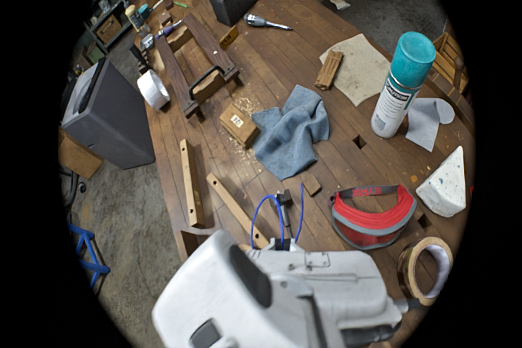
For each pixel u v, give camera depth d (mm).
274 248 241
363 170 413
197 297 89
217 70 594
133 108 1529
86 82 1377
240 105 570
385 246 333
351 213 328
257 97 566
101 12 2795
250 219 396
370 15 1812
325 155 447
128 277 1351
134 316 1217
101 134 1303
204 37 671
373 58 520
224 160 509
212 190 483
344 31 589
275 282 107
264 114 529
